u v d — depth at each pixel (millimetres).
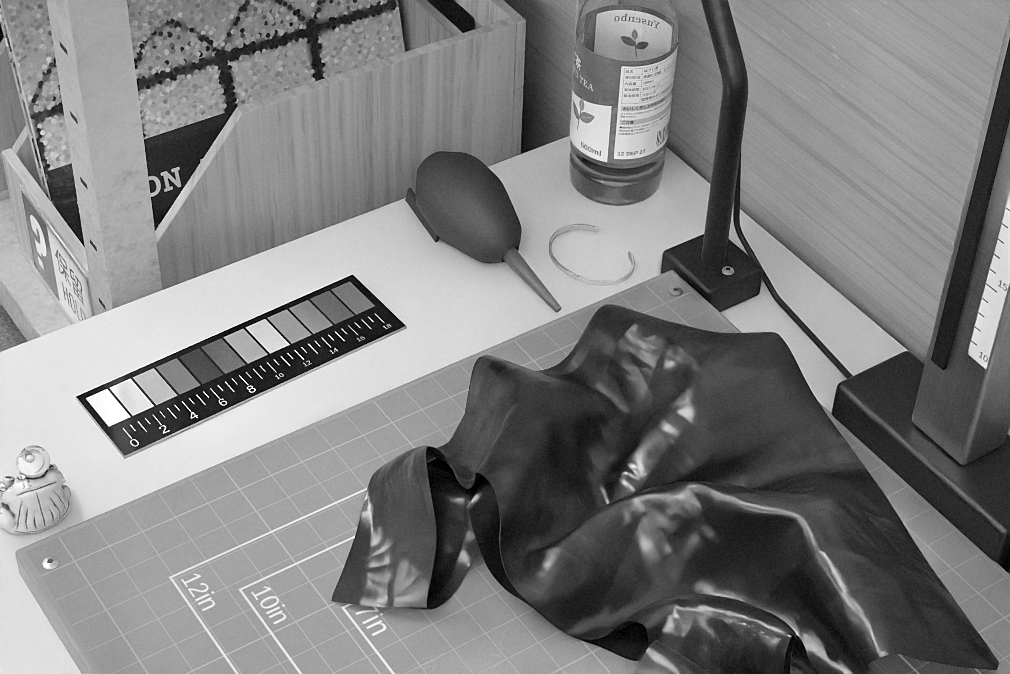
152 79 1432
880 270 1204
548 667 973
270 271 1230
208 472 1068
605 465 1072
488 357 1088
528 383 1056
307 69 1501
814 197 1235
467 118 1414
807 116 1210
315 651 976
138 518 1040
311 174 1360
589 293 1223
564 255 1251
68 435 1114
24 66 1373
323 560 1022
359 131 1361
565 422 1056
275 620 990
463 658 976
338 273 1230
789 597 990
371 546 1024
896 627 940
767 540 989
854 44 1144
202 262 1352
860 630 940
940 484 1051
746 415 1072
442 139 1412
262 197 1346
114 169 1160
